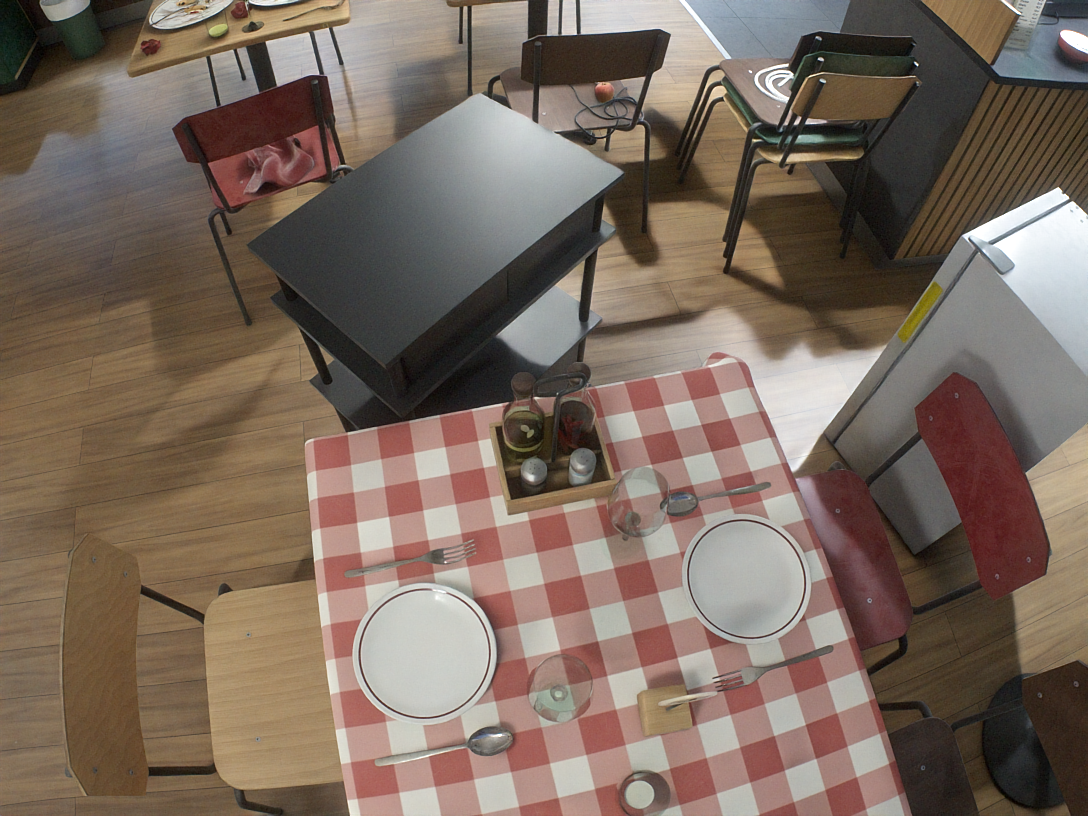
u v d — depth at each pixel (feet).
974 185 6.249
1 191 8.109
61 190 8.052
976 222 6.845
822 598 3.119
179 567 5.540
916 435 4.072
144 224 7.650
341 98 8.910
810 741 2.784
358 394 5.025
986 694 5.110
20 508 5.703
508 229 3.850
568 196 4.004
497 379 5.125
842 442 6.149
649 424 3.589
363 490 3.353
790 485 3.418
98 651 2.886
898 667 5.272
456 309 3.584
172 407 6.349
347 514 3.283
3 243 7.550
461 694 2.857
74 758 2.419
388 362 3.375
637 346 6.859
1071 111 5.447
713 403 3.665
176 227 7.612
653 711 2.729
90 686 2.736
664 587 3.152
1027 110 5.346
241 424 6.281
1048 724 2.973
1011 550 3.300
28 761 4.531
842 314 7.182
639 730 2.818
